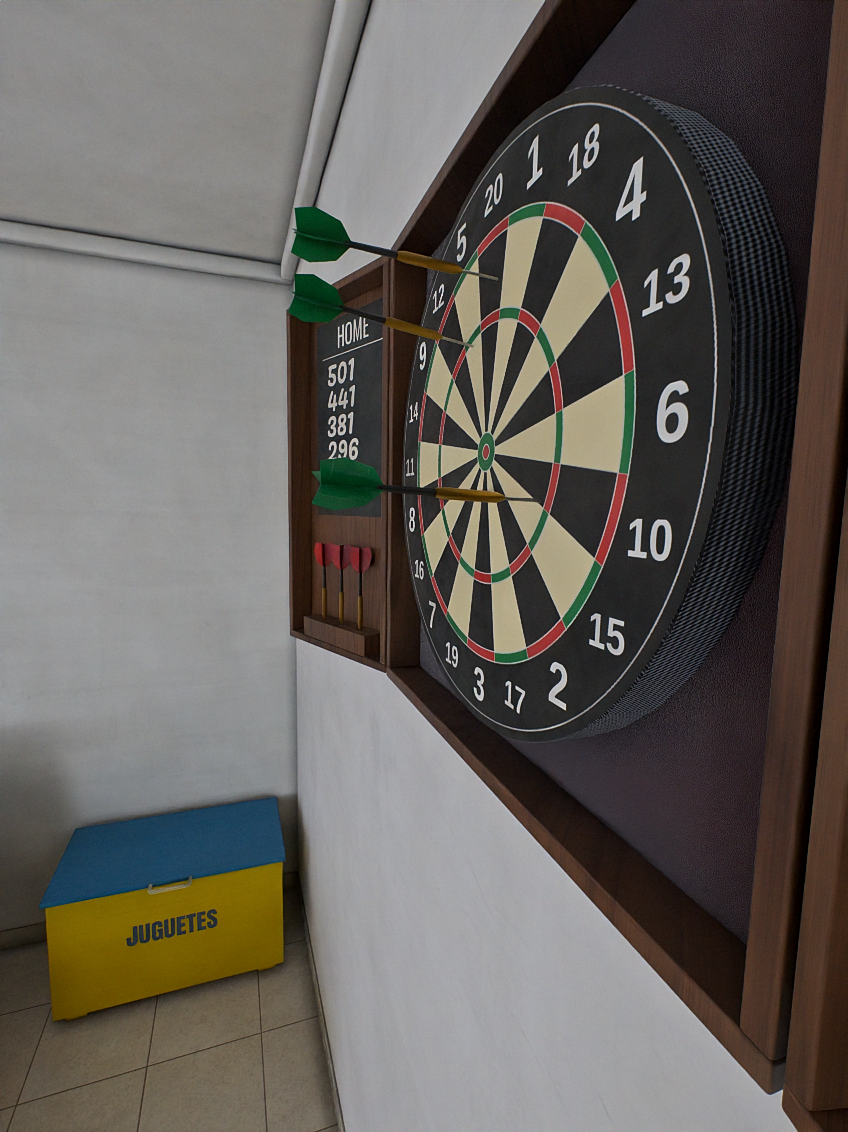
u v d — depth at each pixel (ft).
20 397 6.047
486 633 1.430
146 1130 4.718
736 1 0.836
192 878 5.830
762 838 0.672
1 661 6.266
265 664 7.279
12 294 5.920
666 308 0.821
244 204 5.355
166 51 3.558
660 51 0.983
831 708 0.586
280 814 7.579
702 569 0.782
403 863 2.764
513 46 1.553
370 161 3.094
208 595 6.940
